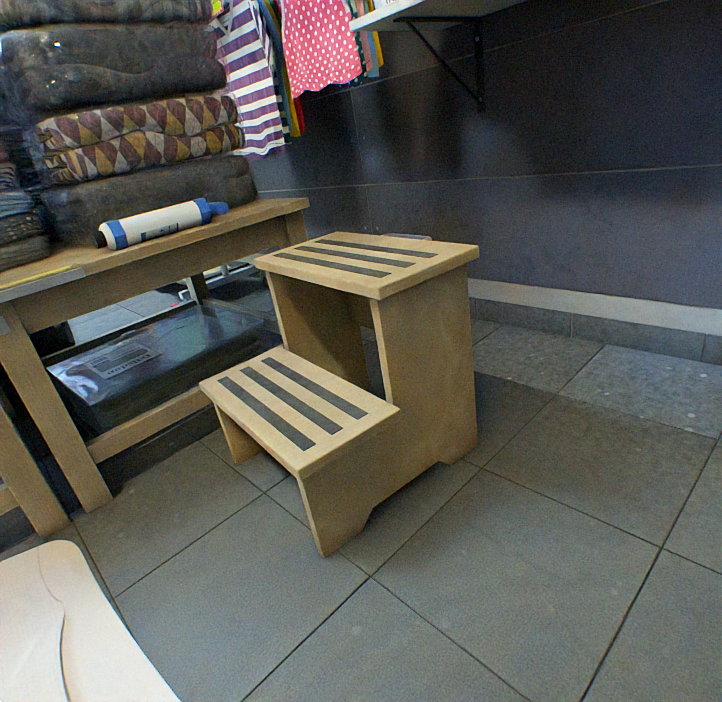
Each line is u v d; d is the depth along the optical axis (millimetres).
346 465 716
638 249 1042
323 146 1642
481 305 1429
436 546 726
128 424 976
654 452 821
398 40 1257
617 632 567
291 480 928
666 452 816
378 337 701
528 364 1167
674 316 1048
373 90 1386
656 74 890
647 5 860
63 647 673
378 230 1618
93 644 669
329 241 953
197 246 987
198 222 983
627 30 895
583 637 566
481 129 1193
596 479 790
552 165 1102
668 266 1012
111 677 620
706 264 960
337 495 721
